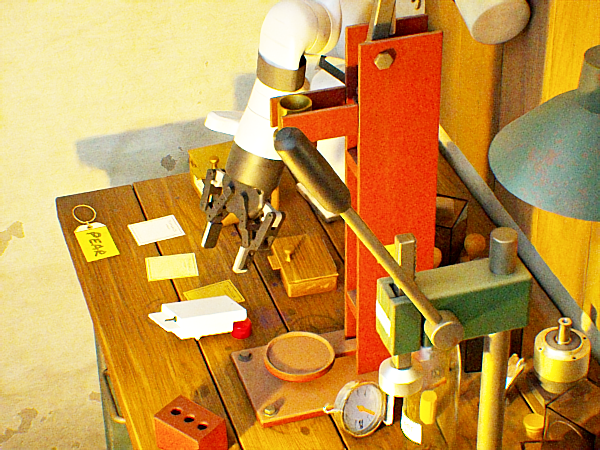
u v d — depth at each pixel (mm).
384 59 1779
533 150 1146
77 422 2982
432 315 1508
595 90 1124
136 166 2711
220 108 2699
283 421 1975
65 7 2509
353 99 1849
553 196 1123
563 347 1969
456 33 2288
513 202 2194
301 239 2268
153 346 2114
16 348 2844
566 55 1937
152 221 2363
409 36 1781
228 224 2350
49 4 2498
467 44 2253
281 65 1945
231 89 2686
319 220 2364
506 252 1532
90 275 2252
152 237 2328
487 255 2278
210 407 2008
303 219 2363
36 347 2856
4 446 2959
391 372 1581
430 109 1843
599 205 1112
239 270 2059
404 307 1516
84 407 2967
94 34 2550
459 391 2027
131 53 2590
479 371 2060
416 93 1824
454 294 1528
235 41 2637
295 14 1918
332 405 1990
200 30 2606
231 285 2225
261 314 2169
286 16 1920
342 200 1391
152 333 2137
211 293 2210
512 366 1960
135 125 2666
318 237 2272
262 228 2014
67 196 2426
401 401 2012
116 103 2632
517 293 1552
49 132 2623
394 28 1792
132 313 2176
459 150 2477
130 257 2288
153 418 1992
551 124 1147
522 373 2055
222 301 2136
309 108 1804
